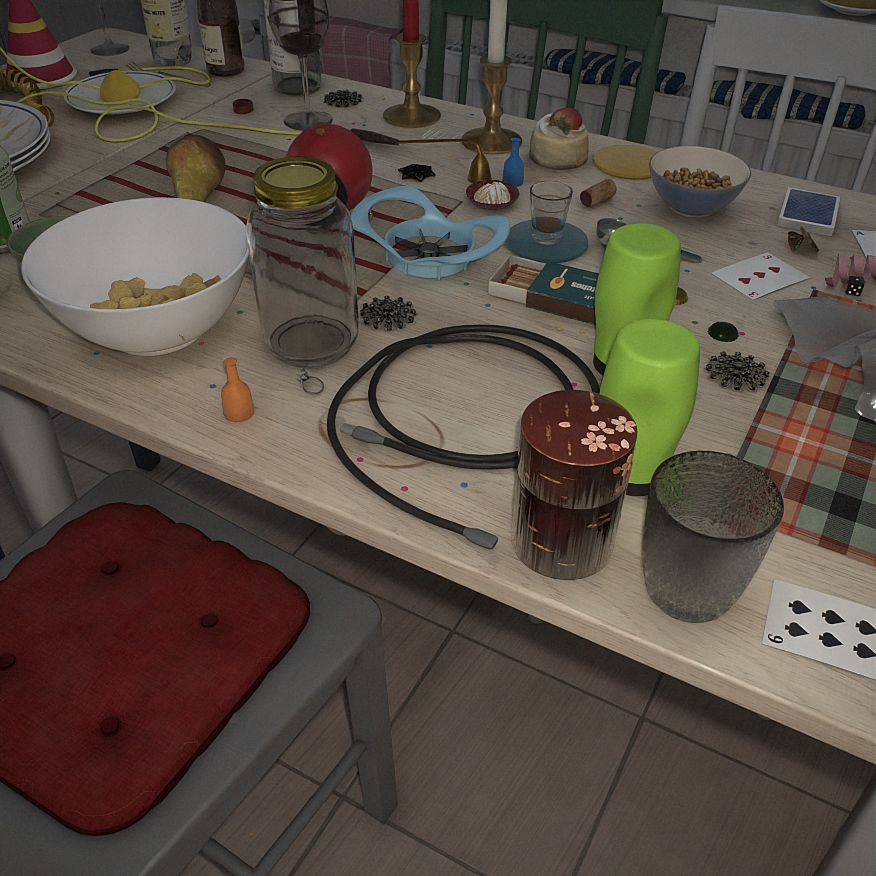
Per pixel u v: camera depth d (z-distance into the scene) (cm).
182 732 86.5
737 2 146.3
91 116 131.7
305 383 85.3
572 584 67.5
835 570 68.7
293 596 99.0
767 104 152.0
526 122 131.5
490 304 95.6
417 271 98.5
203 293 80.6
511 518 72.5
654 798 132.6
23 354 88.3
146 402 82.9
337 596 102.4
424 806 131.4
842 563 69.2
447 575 70.5
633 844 127.6
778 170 159.6
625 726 141.3
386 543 72.0
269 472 76.2
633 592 67.0
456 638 153.5
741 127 158.3
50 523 110.4
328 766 135.9
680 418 68.7
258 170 78.6
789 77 129.4
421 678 147.7
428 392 84.4
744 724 141.8
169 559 102.6
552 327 92.5
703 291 97.9
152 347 84.1
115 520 106.9
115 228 93.5
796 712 60.2
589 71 163.1
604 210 111.5
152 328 80.8
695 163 113.9
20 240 98.7
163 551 103.7
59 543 104.3
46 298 79.4
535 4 142.7
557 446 60.9
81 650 93.2
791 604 66.1
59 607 97.9
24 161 117.4
